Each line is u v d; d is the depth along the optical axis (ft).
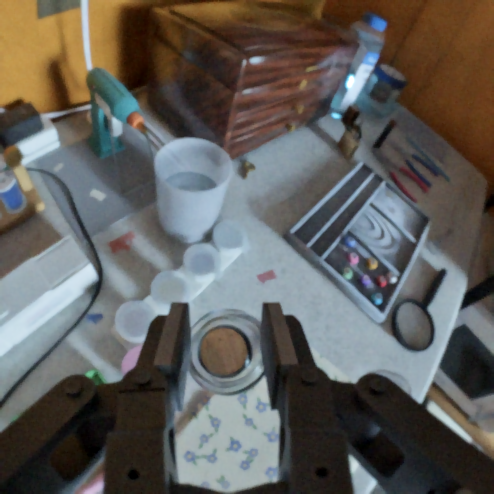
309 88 1.259
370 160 1.568
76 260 0.776
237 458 0.691
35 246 0.877
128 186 1.091
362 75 1.471
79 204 0.998
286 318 0.359
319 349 0.925
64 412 0.187
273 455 0.711
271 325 0.324
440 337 1.049
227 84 0.927
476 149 1.937
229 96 0.952
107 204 1.027
